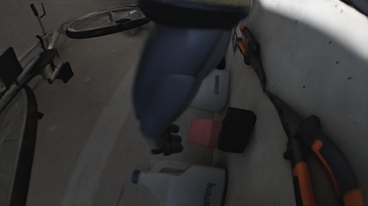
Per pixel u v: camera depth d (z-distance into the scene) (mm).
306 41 120
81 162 501
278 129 175
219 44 57
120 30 641
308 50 118
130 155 555
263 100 239
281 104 165
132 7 984
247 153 261
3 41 479
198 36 54
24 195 129
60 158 490
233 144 283
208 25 50
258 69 253
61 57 1073
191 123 478
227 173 340
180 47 58
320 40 94
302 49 131
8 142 445
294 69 151
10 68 194
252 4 304
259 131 234
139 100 99
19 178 137
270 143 188
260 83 260
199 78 69
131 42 1232
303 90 130
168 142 156
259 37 274
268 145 193
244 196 214
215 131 374
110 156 541
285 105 156
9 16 437
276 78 200
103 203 406
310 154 99
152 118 88
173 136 184
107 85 826
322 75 96
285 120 147
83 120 644
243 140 276
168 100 75
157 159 554
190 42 56
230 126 271
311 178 85
